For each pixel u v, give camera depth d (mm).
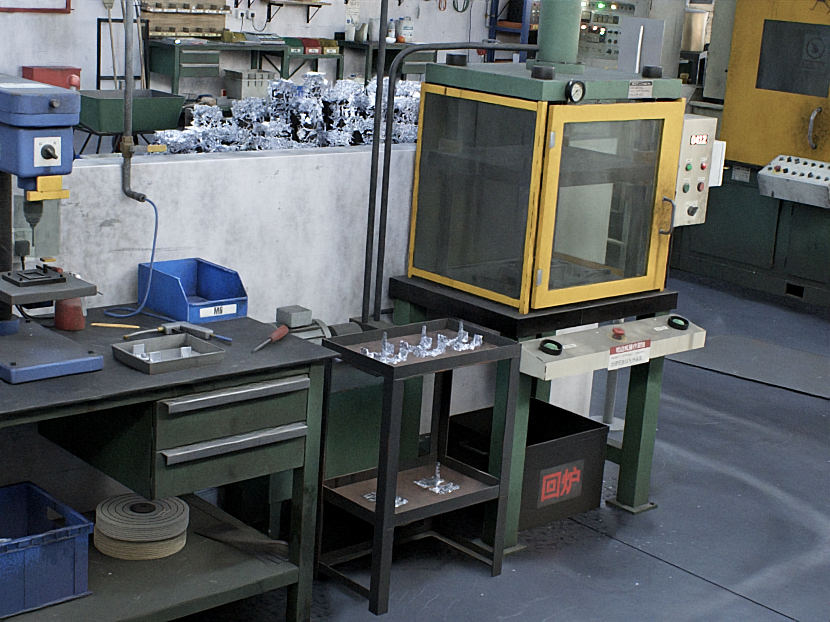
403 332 4291
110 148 12227
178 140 10627
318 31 15428
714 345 7194
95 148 12167
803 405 6308
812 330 7656
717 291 8425
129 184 3994
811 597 4366
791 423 6043
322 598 4124
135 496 3992
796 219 8271
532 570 4412
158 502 3961
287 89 11356
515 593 4244
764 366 6874
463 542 4469
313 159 4436
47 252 3895
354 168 4556
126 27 3884
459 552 4505
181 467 3503
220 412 3545
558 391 5502
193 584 3704
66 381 3345
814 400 6394
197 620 3940
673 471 5366
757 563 4587
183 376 3445
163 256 4149
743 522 4919
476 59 17095
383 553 3996
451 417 4877
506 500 4302
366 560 4398
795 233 8287
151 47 13980
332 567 4332
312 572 3884
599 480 4924
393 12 16068
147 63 13857
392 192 4688
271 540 3994
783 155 8120
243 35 14383
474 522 4751
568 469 4794
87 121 11164
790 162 8033
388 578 4033
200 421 3509
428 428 5064
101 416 3619
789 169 7972
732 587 4395
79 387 3308
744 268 8594
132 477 3537
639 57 5290
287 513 4708
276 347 3745
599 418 5900
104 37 13740
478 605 4149
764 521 4942
